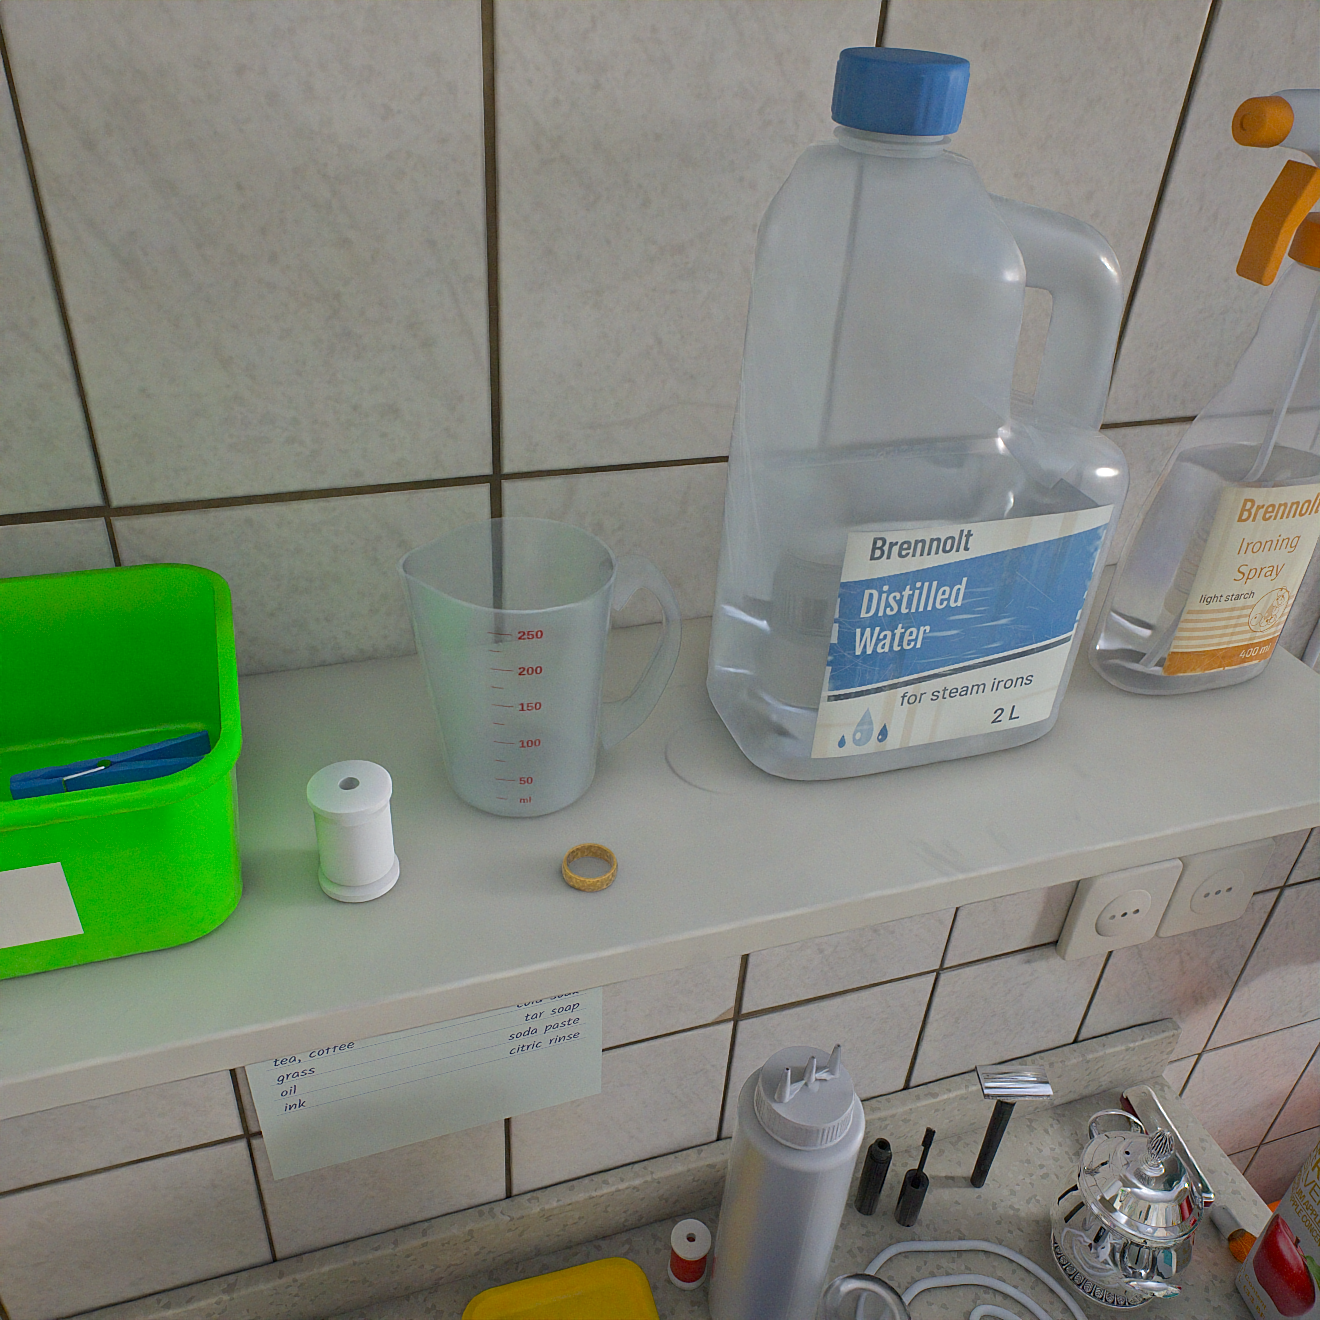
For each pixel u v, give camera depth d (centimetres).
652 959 40.6
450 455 49.7
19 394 42.9
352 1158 73.2
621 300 48.4
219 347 44.2
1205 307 58.4
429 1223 78.9
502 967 38.8
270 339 44.7
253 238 42.6
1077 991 91.2
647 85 44.1
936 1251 85.7
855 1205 88.0
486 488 51.1
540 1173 81.1
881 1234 86.5
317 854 42.6
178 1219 71.3
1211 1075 107.2
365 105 41.4
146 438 45.2
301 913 40.2
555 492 52.3
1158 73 50.6
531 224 45.5
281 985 37.6
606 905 41.4
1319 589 73.6
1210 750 51.3
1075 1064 93.6
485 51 41.8
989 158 50.2
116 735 46.8
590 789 46.6
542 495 52.2
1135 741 51.6
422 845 43.4
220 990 37.3
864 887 42.9
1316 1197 75.2
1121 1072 97.0
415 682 52.0
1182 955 93.4
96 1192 67.6
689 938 40.6
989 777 48.8
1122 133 51.6
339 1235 77.5
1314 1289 75.6
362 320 45.4
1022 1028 91.5
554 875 42.5
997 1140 86.5
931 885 43.5
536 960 39.1
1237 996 100.4
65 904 35.7
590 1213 82.5
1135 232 54.6
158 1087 64.6
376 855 40.1
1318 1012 107.4
